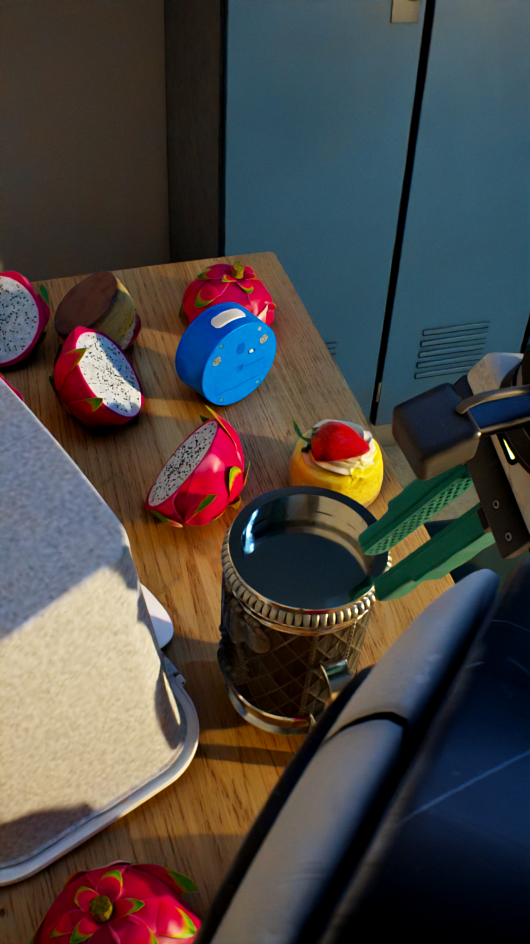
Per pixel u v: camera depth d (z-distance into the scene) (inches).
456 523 16.47
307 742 2.74
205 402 33.85
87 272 75.87
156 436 32.43
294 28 47.99
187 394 34.15
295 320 37.83
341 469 29.01
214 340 31.34
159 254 76.63
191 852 21.51
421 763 2.06
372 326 64.70
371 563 20.87
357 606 19.46
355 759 2.21
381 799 2.28
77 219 72.17
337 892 2.34
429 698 2.44
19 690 17.70
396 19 49.00
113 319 33.88
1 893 20.42
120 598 18.68
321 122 52.55
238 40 47.67
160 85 66.21
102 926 17.96
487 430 12.70
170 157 68.77
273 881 2.11
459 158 56.78
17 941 19.58
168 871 19.98
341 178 55.62
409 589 18.43
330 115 52.37
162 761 22.19
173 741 22.34
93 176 69.95
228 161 52.76
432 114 54.04
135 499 30.18
